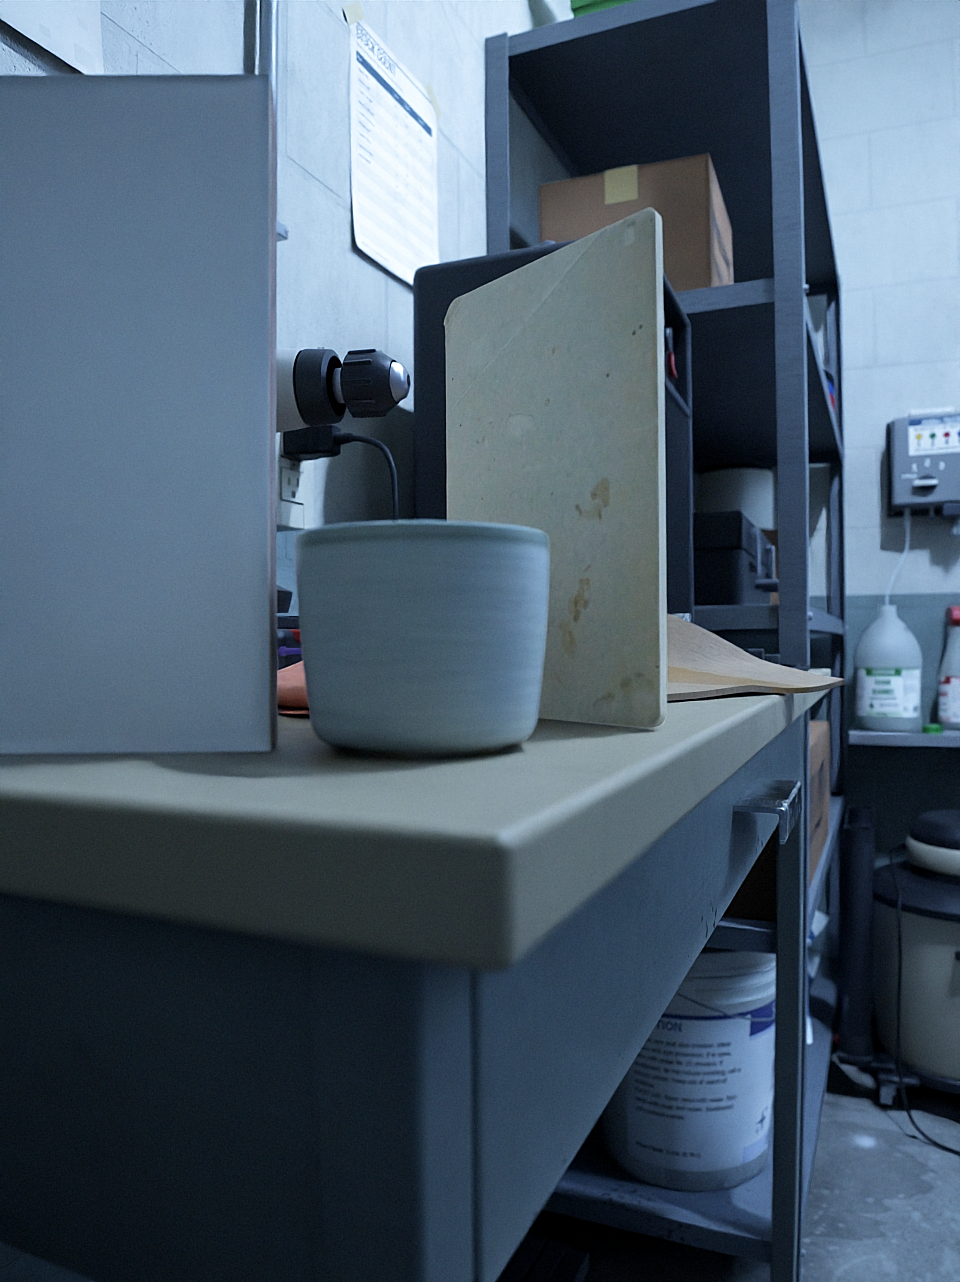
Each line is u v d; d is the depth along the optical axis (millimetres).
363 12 1036
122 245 302
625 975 363
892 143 2257
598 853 226
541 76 1438
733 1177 1335
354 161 1018
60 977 260
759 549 1356
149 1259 248
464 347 458
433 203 1198
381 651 274
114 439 302
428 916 179
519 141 1485
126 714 303
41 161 300
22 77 298
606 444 384
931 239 2226
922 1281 1281
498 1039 245
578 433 397
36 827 223
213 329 305
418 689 274
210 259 305
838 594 2299
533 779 241
